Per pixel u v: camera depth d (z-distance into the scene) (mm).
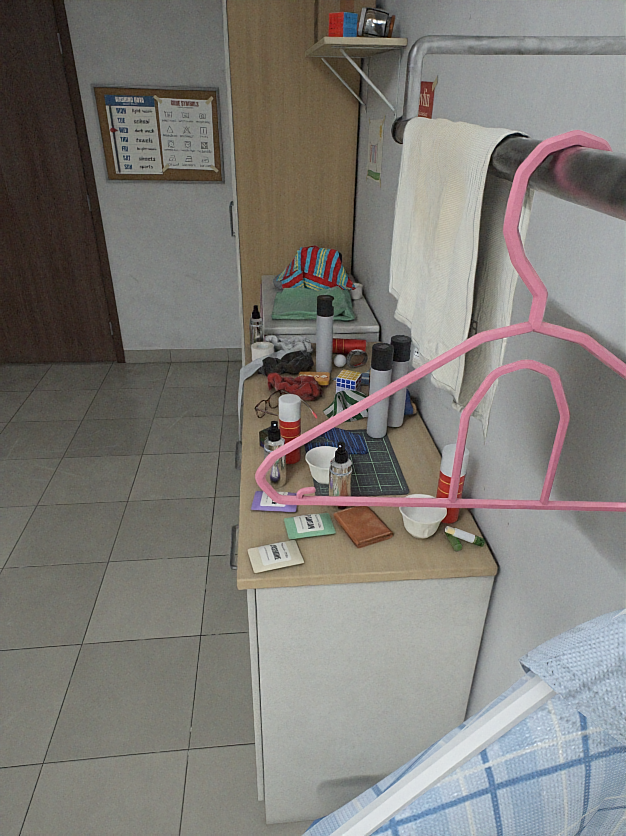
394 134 633
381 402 1497
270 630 1186
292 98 2498
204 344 4075
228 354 4118
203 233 3711
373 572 1125
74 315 3896
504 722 181
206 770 1648
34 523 2562
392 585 1155
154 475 2889
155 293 3870
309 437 384
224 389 3738
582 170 272
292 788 1464
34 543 2450
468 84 1270
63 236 3649
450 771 183
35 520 2579
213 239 3734
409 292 571
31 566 2334
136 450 3088
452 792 183
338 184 2681
